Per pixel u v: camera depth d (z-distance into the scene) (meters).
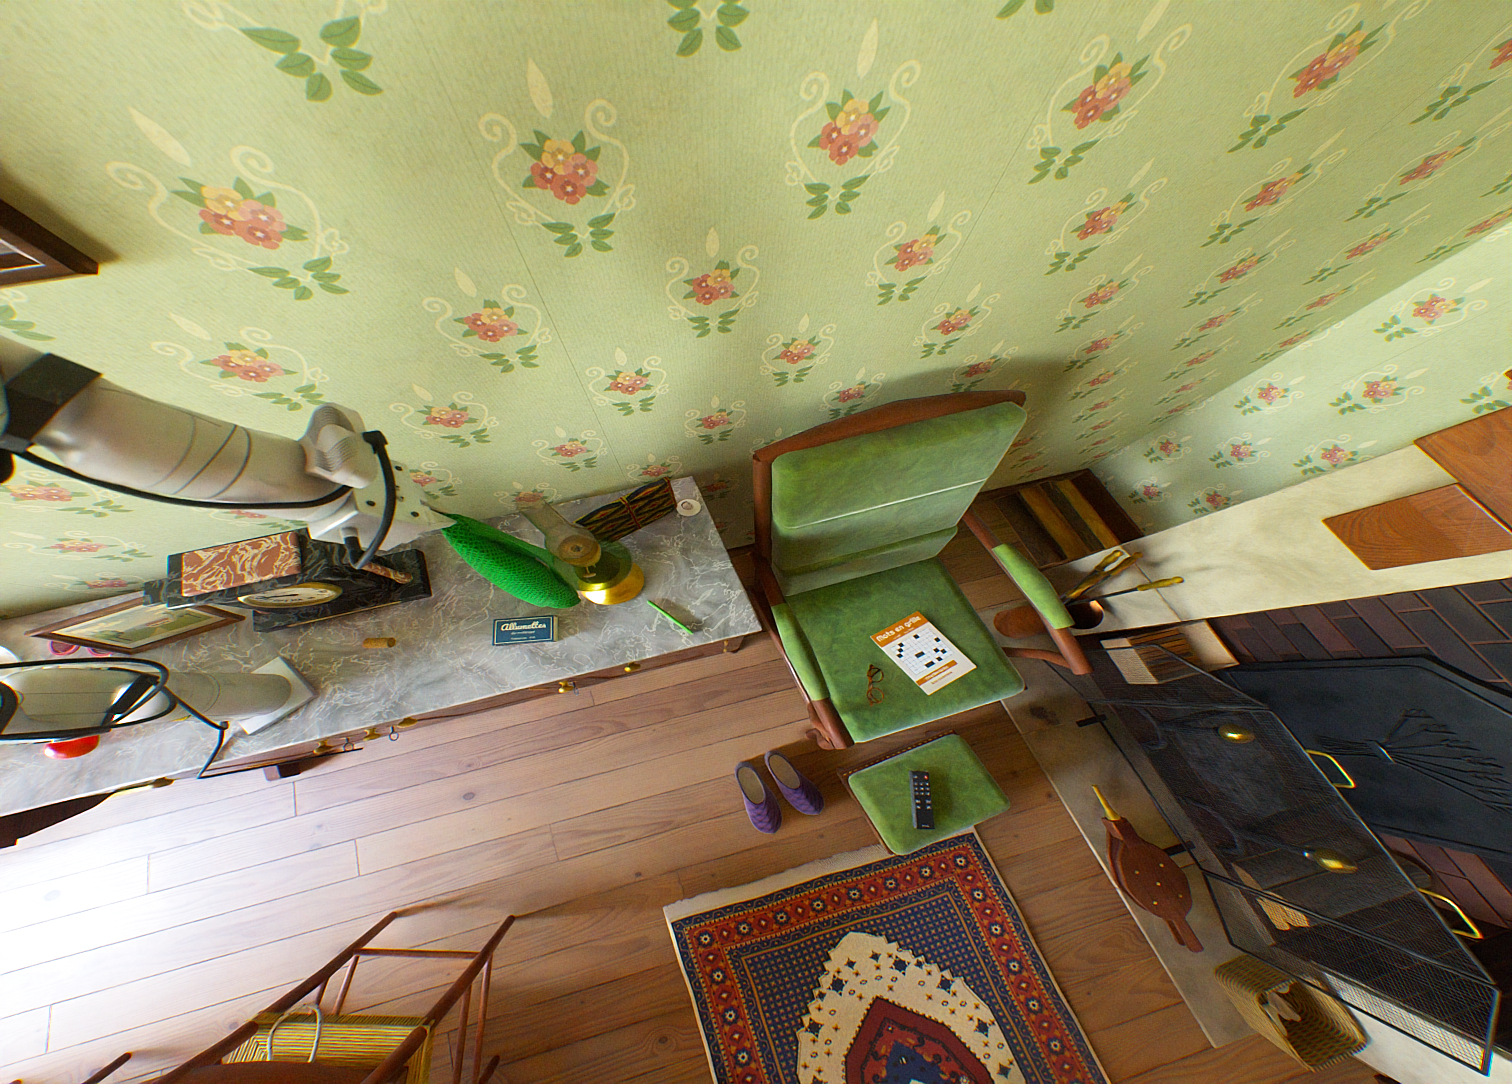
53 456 0.601
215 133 0.351
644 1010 1.357
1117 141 0.539
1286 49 0.485
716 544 1.007
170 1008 1.351
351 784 1.573
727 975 1.384
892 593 1.383
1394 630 1.260
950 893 1.464
